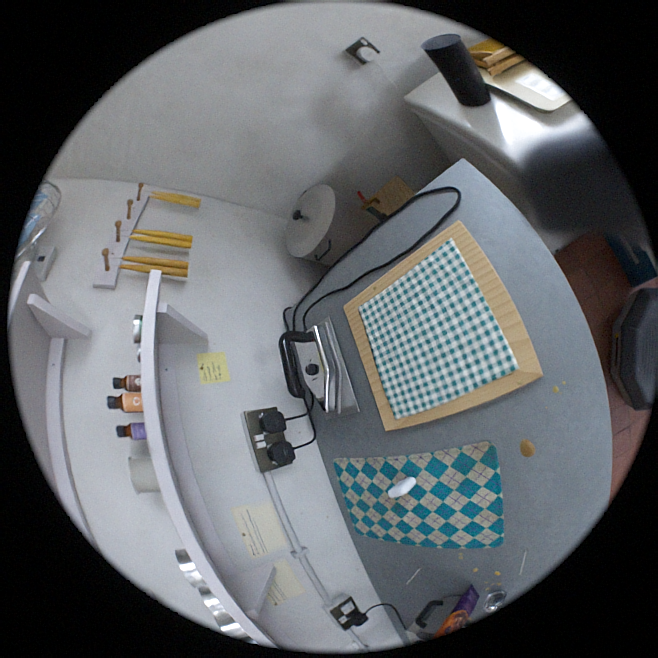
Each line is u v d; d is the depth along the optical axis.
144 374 0.211
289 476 0.453
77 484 0.109
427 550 0.272
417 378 0.350
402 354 0.375
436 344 0.330
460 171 0.295
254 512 0.345
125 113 0.197
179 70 0.179
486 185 0.264
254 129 0.511
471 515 0.237
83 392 0.214
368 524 0.394
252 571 0.225
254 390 0.516
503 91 0.183
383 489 0.383
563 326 0.189
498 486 0.220
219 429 0.409
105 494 0.150
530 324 0.230
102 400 0.245
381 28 0.187
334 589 0.289
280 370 0.597
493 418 0.258
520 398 0.231
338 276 0.518
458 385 0.297
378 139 0.669
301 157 0.685
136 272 0.404
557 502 0.129
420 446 0.343
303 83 0.390
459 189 0.303
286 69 0.323
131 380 0.267
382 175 0.858
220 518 0.292
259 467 0.389
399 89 0.415
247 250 0.719
